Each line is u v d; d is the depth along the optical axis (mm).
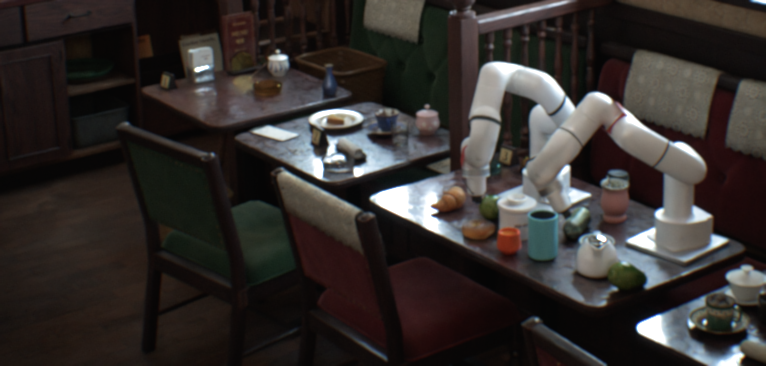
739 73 4610
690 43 4754
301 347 4371
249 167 5541
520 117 5287
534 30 5237
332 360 4751
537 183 3820
